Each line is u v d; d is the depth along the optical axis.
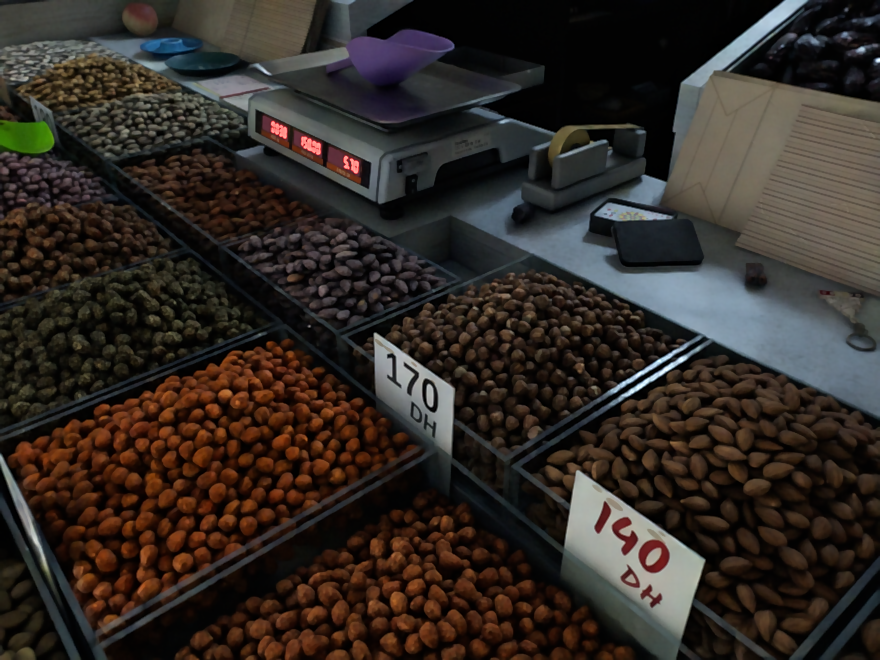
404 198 0.963
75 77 1.425
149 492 0.575
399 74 1.026
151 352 0.752
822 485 0.528
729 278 0.830
